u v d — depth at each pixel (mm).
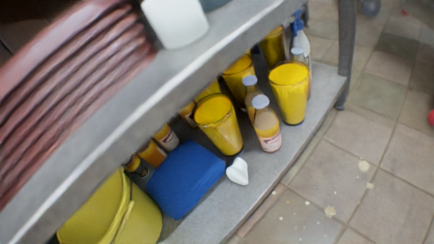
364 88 655
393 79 623
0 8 249
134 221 338
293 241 445
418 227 328
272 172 432
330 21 1029
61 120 169
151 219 394
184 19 182
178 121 677
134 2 429
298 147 447
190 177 412
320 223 447
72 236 334
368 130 551
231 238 508
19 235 112
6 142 137
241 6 232
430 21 485
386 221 376
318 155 573
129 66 193
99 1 154
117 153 153
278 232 474
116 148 150
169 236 413
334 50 852
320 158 564
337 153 551
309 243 426
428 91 525
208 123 396
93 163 141
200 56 176
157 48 233
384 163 467
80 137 165
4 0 248
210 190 458
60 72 154
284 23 899
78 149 153
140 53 201
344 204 452
